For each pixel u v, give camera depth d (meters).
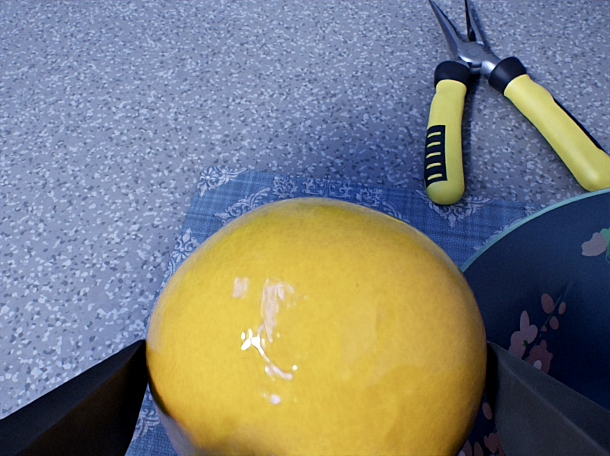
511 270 0.197
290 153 0.335
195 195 0.316
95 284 0.286
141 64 0.388
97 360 0.262
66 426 0.089
